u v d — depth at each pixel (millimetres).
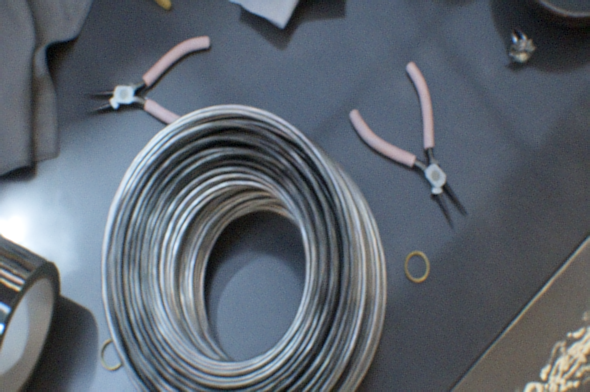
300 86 827
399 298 770
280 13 823
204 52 838
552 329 1542
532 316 1549
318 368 688
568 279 1566
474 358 754
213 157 715
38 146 813
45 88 826
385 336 761
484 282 772
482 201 793
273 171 720
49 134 816
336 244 705
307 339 689
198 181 719
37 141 814
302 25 844
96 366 758
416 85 819
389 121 816
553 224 786
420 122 815
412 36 839
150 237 706
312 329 691
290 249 784
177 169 717
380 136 812
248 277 777
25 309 755
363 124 807
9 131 799
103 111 823
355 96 823
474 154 805
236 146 732
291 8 825
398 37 839
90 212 796
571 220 787
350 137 812
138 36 844
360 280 703
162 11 851
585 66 828
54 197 801
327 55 835
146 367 686
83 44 843
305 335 688
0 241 706
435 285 772
